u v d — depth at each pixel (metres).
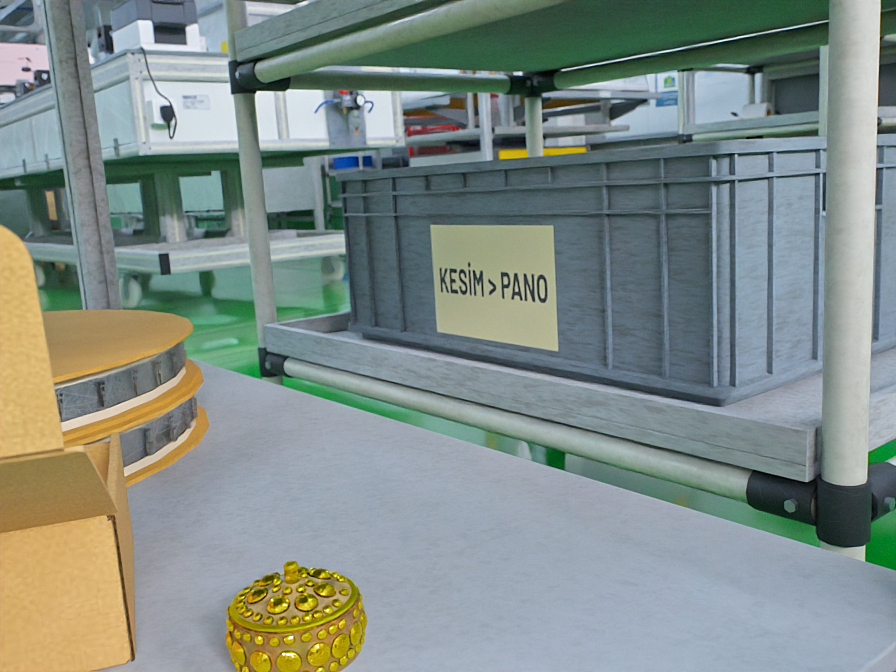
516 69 1.376
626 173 0.763
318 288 3.708
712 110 7.110
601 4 0.880
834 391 0.557
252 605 0.337
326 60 0.961
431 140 5.599
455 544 0.443
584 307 0.829
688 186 0.714
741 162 0.698
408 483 0.537
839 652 0.325
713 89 7.072
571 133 6.194
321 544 0.453
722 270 0.703
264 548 0.453
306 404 0.749
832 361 0.555
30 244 4.428
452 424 1.525
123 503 0.410
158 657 0.352
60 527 0.331
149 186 4.649
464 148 5.946
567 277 0.840
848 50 0.516
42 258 4.288
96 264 1.134
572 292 0.838
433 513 0.486
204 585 0.414
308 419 0.700
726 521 0.450
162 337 0.651
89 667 0.342
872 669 0.318
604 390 0.713
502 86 1.407
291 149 3.187
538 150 1.472
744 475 0.625
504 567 0.413
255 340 2.511
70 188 1.128
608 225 0.787
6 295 0.200
